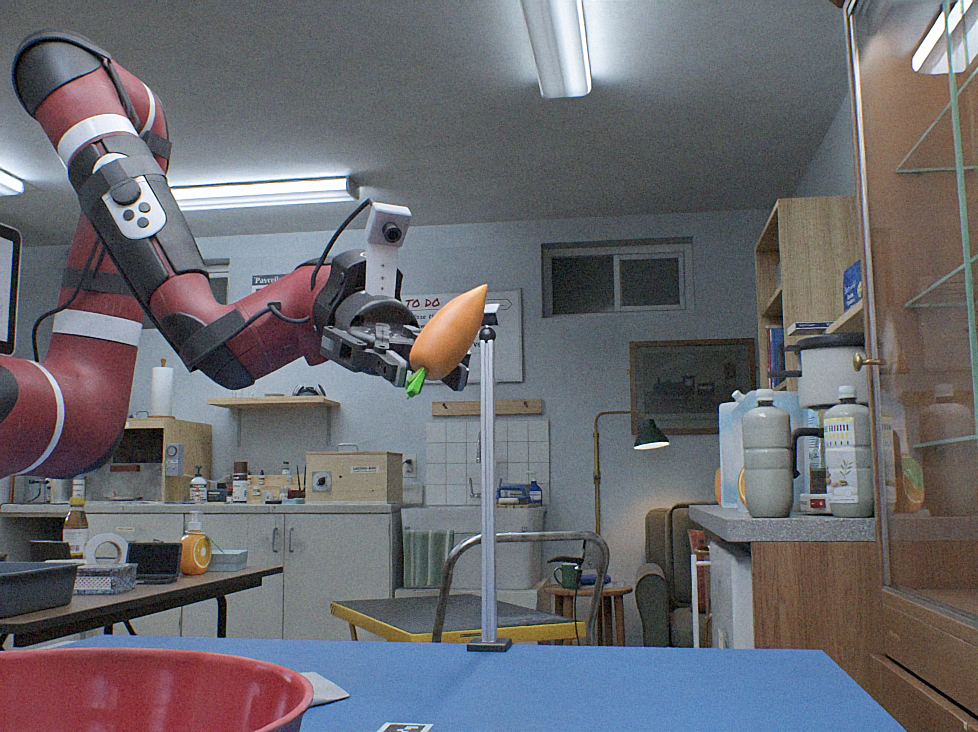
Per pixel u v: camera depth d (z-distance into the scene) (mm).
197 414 4913
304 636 4051
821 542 1603
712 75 3090
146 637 1550
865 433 1620
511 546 3989
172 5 2610
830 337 1741
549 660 1328
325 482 4159
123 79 1135
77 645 1469
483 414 1467
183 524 4202
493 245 4779
